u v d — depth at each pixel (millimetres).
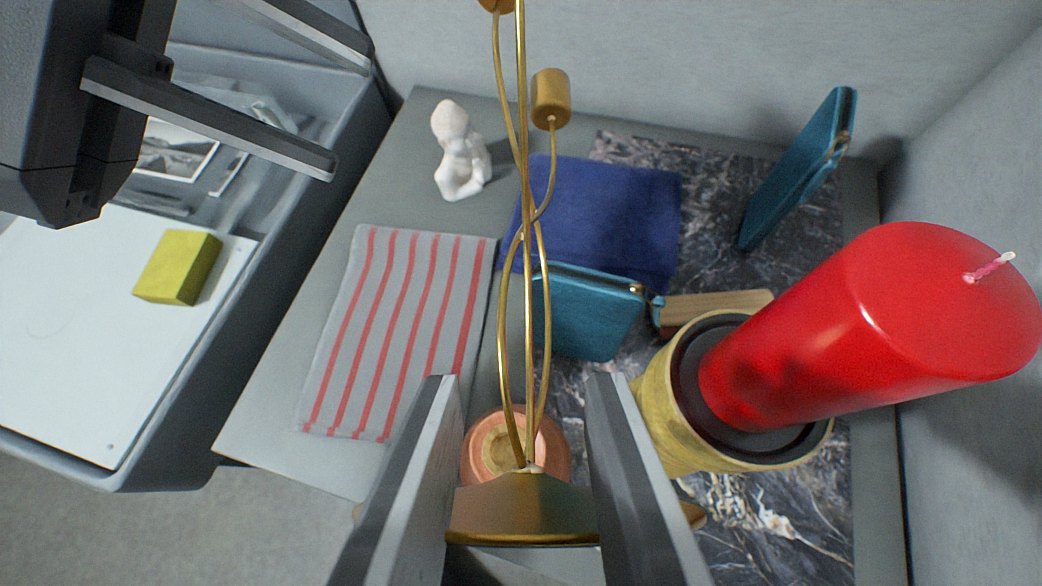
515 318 519
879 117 536
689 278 525
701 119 615
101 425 486
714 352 246
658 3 494
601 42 556
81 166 127
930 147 518
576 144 634
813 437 244
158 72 118
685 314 476
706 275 526
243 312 551
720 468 282
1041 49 405
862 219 547
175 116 112
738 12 478
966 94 482
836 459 428
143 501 1298
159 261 542
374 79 713
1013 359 123
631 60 566
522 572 1155
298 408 481
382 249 558
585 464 441
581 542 83
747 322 214
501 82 173
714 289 517
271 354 519
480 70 653
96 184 129
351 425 468
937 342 125
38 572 1232
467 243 550
